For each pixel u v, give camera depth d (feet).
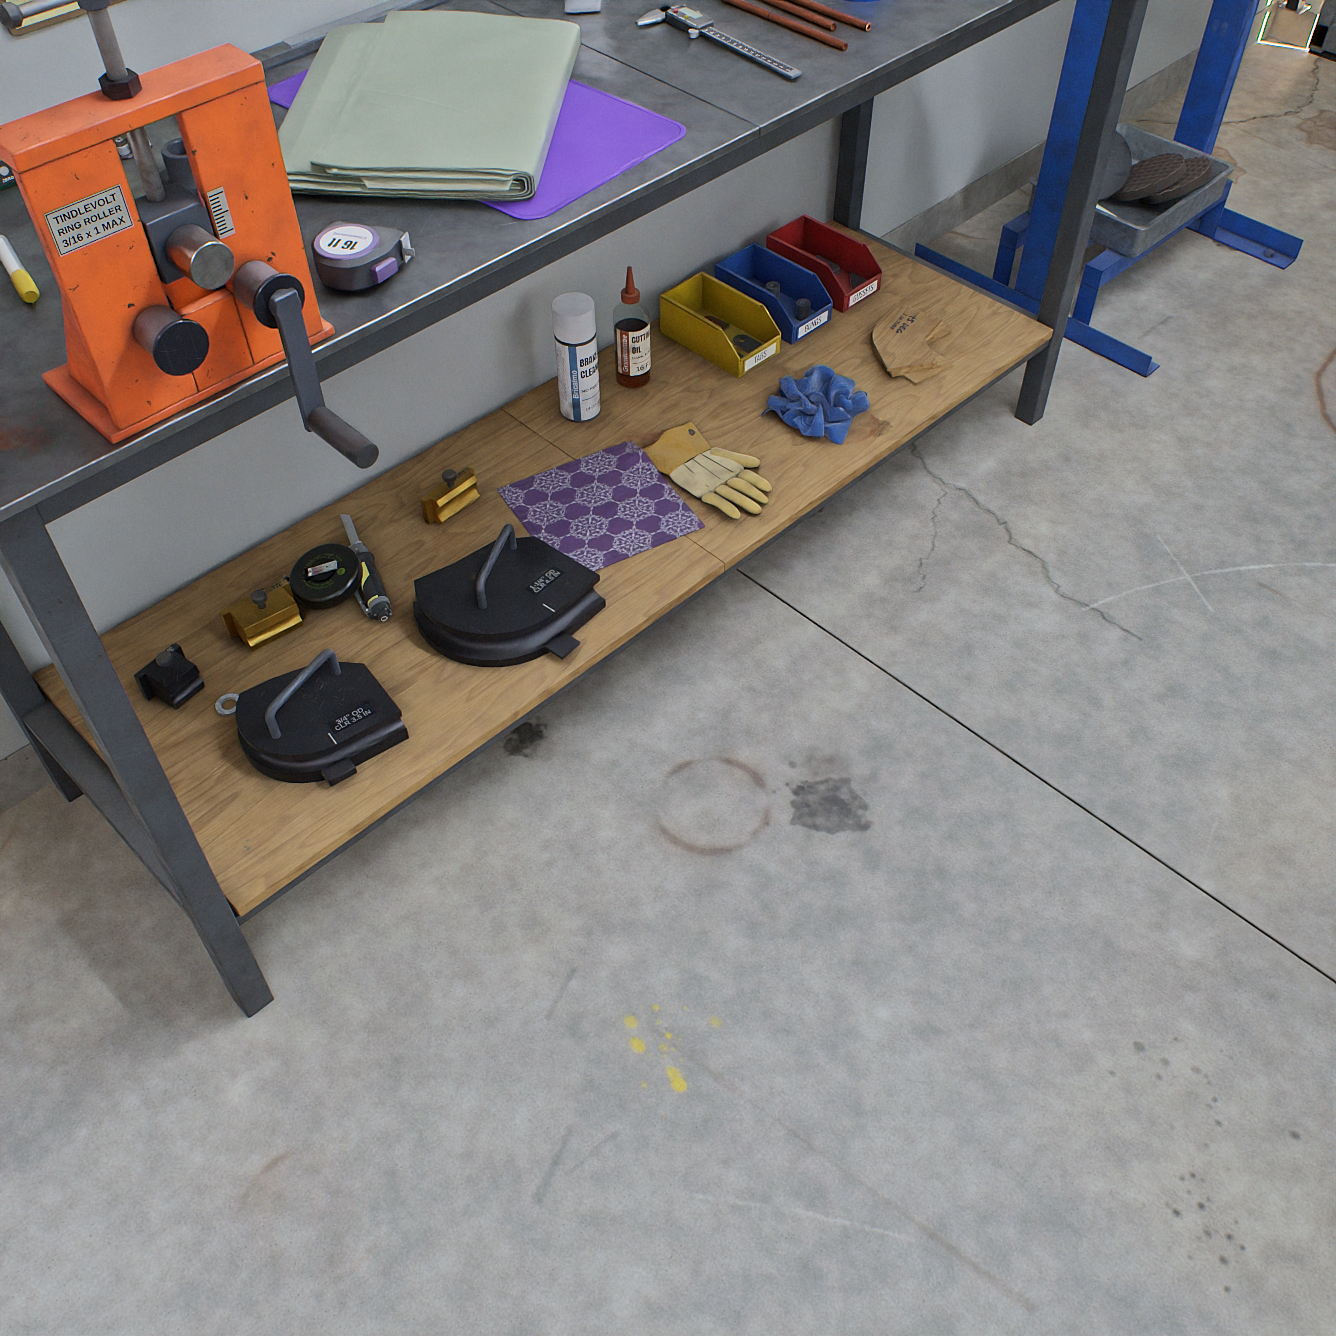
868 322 7.771
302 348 3.621
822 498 6.810
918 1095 5.425
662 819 6.333
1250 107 10.997
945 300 7.915
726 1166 5.239
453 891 6.077
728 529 6.610
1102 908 5.996
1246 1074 5.475
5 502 3.435
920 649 7.041
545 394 7.340
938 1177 5.205
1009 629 7.132
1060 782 6.461
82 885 6.112
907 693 6.840
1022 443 8.157
